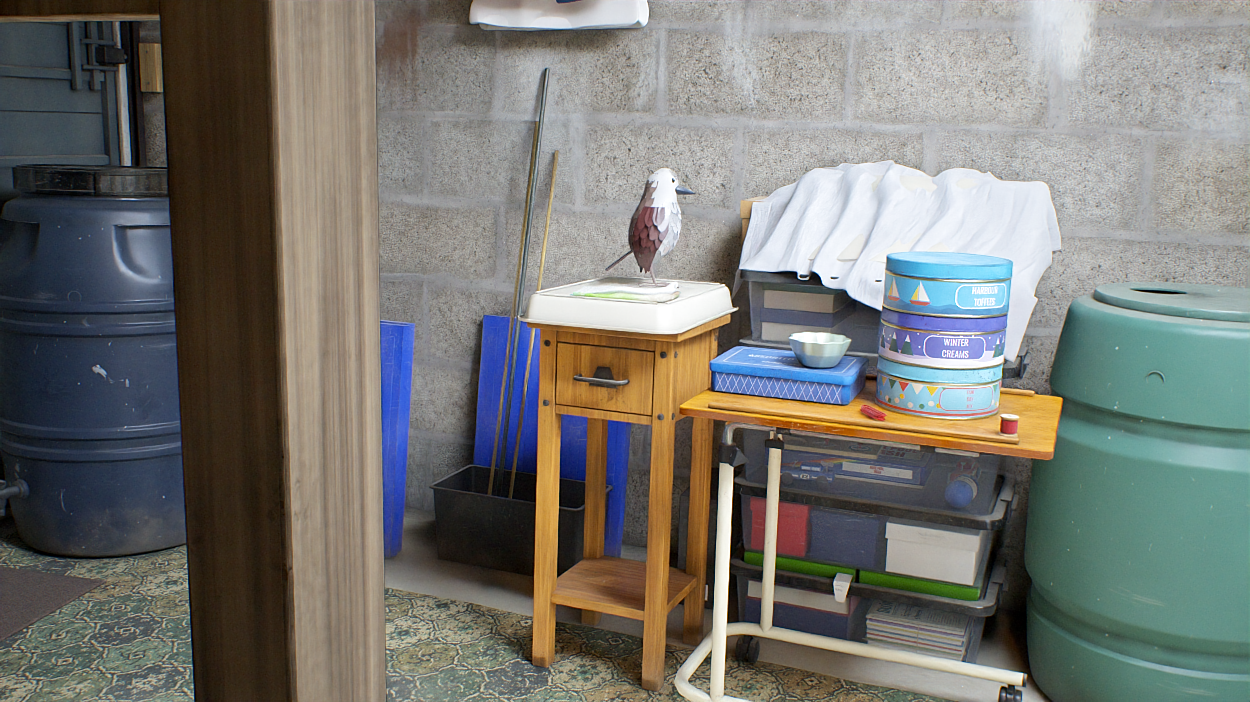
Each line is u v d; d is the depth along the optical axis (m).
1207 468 1.991
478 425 3.151
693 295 2.291
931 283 1.916
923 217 2.411
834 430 1.897
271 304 0.291
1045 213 2.404
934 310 1.921
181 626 2.541
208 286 0.298
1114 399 2.088
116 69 3.422
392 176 3.212
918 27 2.617
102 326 2.767
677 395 2.253
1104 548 2.112
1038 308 2.620
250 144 0.286
